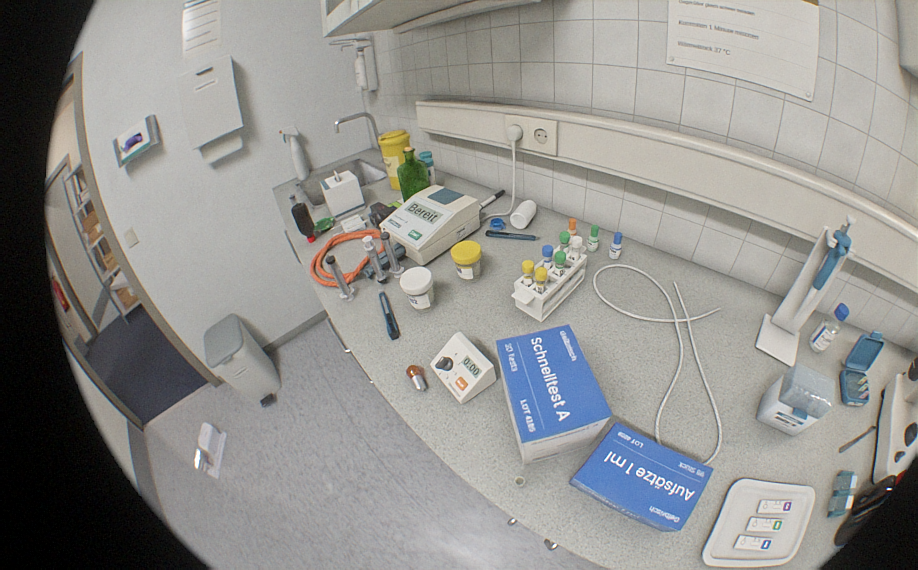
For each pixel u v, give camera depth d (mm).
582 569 417
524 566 453
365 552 415
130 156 372
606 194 675
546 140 653
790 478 136
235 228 968
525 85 691
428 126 943
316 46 1037
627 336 439
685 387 336
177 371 783
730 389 310
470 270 552
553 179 764
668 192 566
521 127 675
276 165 1084
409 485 744
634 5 436
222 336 812
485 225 758
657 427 288
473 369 358
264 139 996
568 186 741
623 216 668
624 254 630
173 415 498
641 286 538
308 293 1387
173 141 596
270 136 1017
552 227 738
